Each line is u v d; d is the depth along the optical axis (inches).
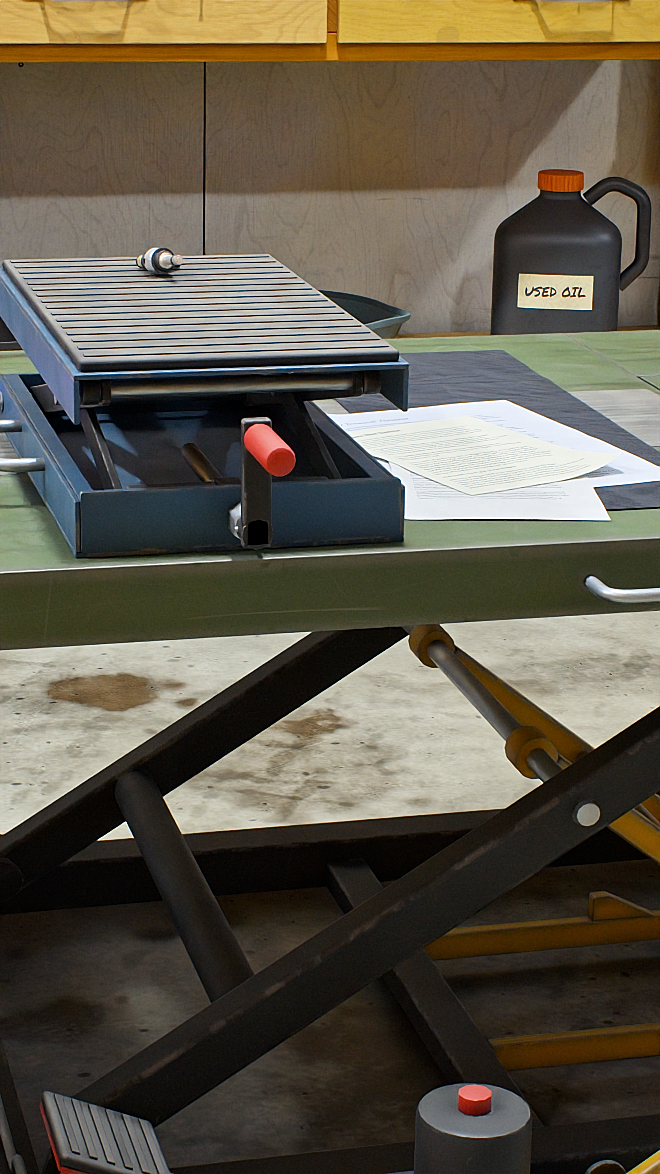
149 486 69.53
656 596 69.54
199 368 67.37
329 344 69.13
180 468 76.49
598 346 95.76
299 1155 76.21
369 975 76.30
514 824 76.22
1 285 79.54
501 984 93.02
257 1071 86.30
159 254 77.67
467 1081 82.66
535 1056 85.54
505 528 71.47
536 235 148.34
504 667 127.11
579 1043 85.82
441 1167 69.94
